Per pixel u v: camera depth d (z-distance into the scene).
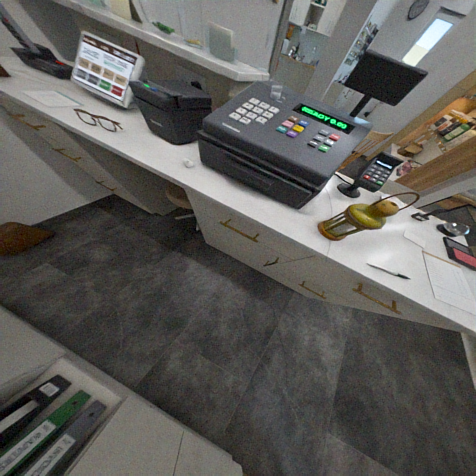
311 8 3.288
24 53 0.472
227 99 0.542
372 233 0.416
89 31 0.567
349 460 0.712
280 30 2.415
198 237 1.207
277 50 2.621
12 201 0.785
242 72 0.369
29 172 0.758
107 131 0.406
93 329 0.767
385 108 2.417
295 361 0.884
